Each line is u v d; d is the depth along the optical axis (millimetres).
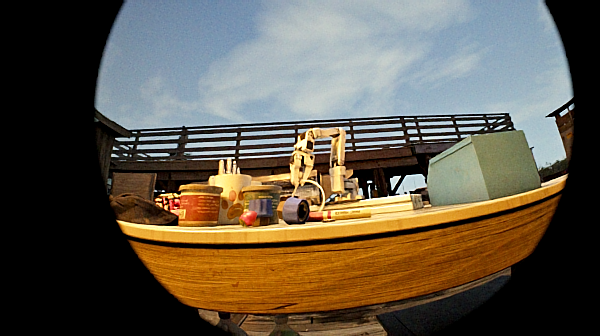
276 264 254
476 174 394
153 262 235
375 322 1380
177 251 247
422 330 492
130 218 298
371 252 267
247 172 5865
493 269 260
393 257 266
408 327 531
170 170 5786
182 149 5737
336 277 252
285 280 246
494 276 1754
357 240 274
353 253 266
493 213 292
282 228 269
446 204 514
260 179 2646
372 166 6179
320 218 376
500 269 259
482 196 376
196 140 5887
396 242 274
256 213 324
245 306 228
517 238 279
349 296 243
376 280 253
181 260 243
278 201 429
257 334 1225
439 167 545
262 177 2658
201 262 246
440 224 284
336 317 1532
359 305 239
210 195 374
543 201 307
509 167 381
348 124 6429
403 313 642
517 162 385
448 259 267
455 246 274
